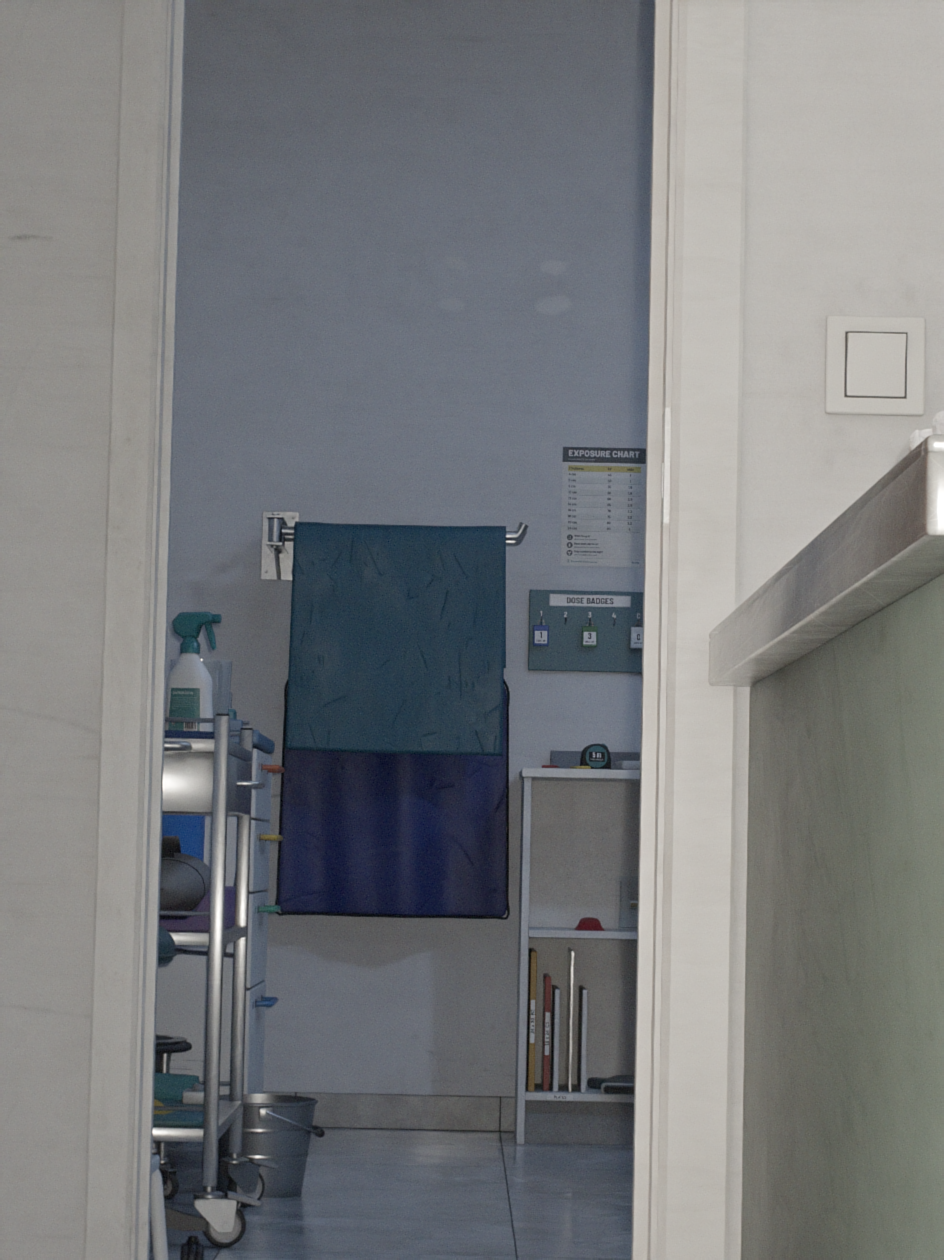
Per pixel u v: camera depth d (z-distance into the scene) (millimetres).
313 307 7750
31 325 4120
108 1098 4035
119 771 4066
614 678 7686
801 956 2203
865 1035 1847
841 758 1995
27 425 4111
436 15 7805
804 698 2221
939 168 2701
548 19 7806
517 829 7658
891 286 2693
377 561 7463
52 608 4093
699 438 2671
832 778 2041
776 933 2380
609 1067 7599
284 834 7553
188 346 7741
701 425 2672
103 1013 4043
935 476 1413
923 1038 1616
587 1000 7351
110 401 4103
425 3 7807
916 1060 1639
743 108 2692
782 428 2684
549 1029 7366
